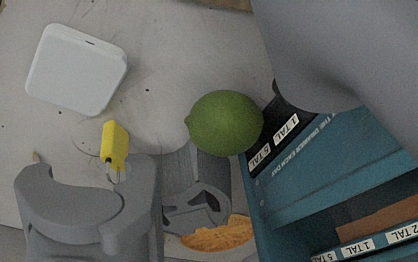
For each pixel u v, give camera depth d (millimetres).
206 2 277
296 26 144
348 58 125
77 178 434
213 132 322
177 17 295
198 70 339
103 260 164
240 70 344
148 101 359
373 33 114
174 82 345
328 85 168
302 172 302
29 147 384
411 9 110
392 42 108
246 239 597
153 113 371
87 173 429
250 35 317
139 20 292
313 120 307
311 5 132
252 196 352
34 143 380
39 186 203
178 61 328
